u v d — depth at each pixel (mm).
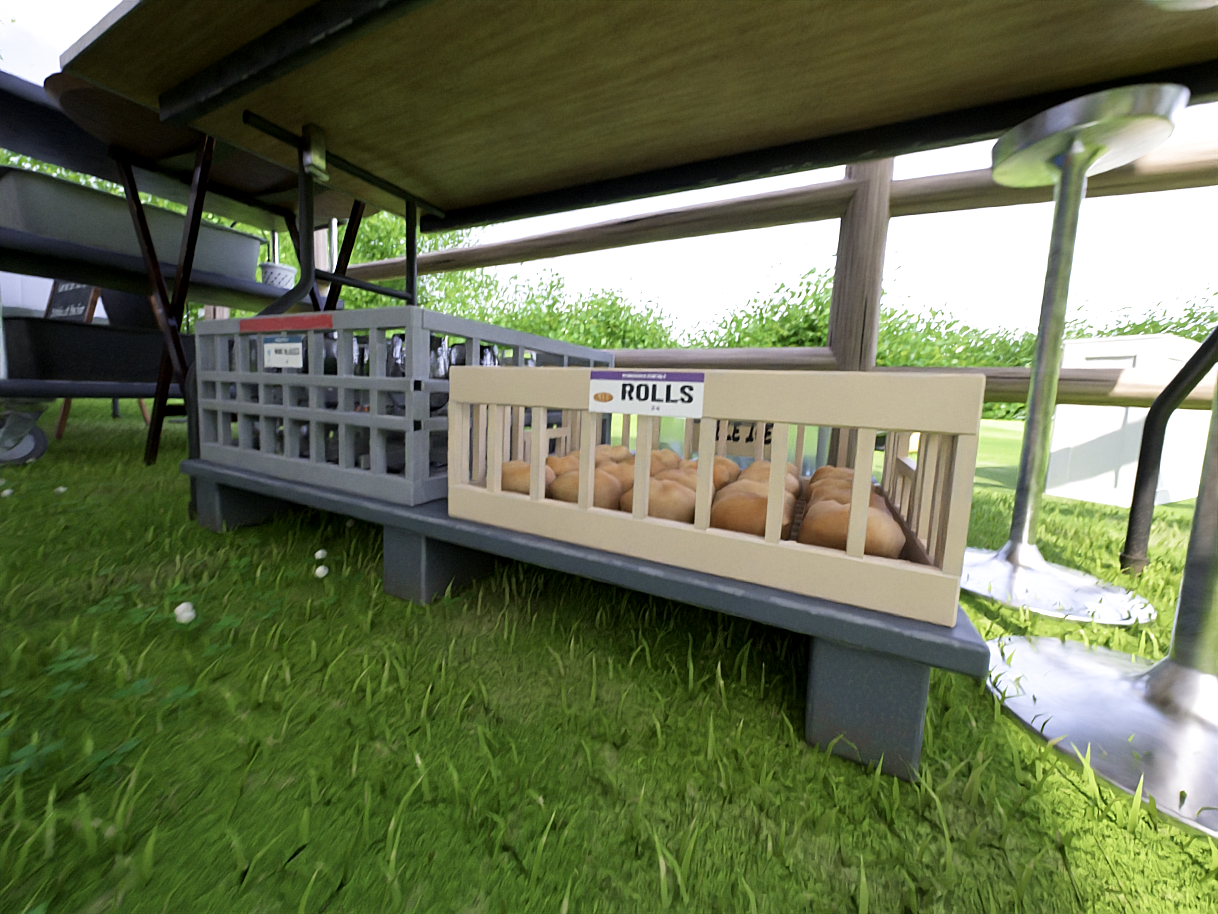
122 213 1183
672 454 621
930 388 267
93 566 547
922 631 267
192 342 1333
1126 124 509
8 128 1133
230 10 580
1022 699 355
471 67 664
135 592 465
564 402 385
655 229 1237
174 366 1002
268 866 219
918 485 359
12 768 248
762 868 229
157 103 786
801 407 300
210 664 371
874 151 760
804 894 200
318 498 534
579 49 619
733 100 711
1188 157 788
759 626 474
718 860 232
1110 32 554
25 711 311
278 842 231
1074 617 512
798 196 1059
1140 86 489
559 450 632
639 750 301
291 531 662
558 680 371
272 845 229
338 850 228
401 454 592
